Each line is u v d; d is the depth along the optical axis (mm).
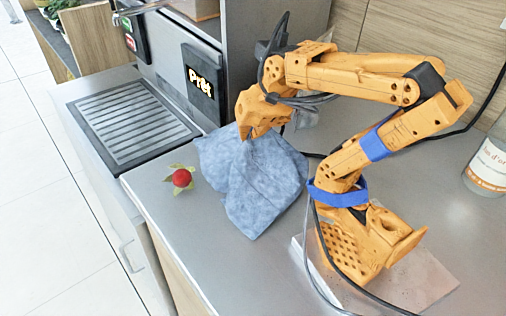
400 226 349
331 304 358
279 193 461
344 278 365
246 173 454
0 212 1500
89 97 915
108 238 1415
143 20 843
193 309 609
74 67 1261
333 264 369
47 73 2401
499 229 455
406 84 245
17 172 1681
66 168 1710
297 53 314
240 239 434
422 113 246
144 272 998
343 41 777
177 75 824
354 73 275
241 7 582
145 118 850
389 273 385
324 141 584
